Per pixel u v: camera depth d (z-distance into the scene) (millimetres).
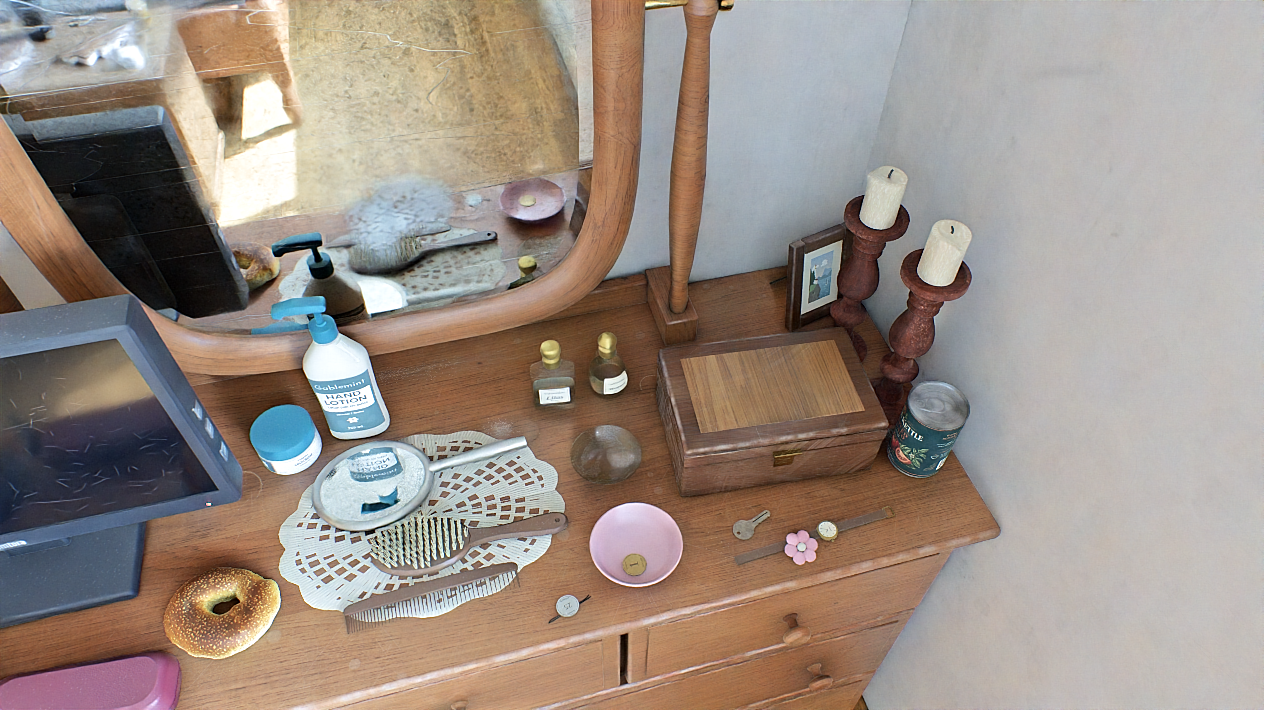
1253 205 609
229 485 868
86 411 742
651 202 1093
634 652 974
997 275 915
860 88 1046
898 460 987
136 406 754
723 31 936
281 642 853
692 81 836
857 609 1058
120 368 717
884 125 1083
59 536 854
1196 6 623
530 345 1116
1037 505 924
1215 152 631
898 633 1183
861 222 945
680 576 907
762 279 1204
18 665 834
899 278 1120
